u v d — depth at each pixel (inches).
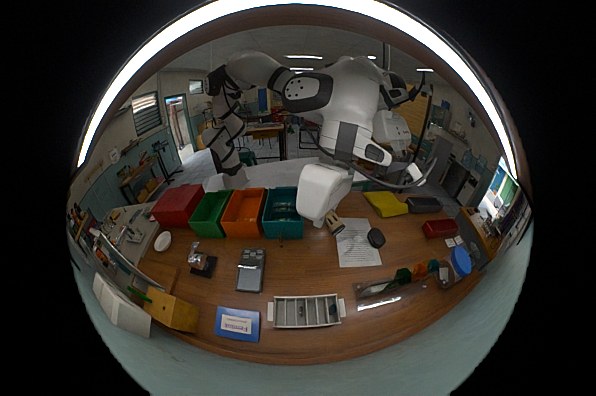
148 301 5.58
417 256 13.82
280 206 18.59
